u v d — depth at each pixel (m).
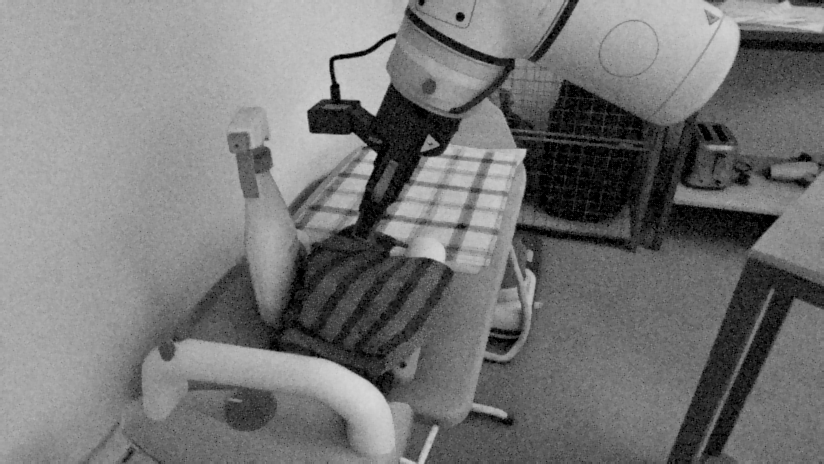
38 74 0.507
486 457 1.514
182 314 0.762
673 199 2.164
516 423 1.605
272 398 0.460
